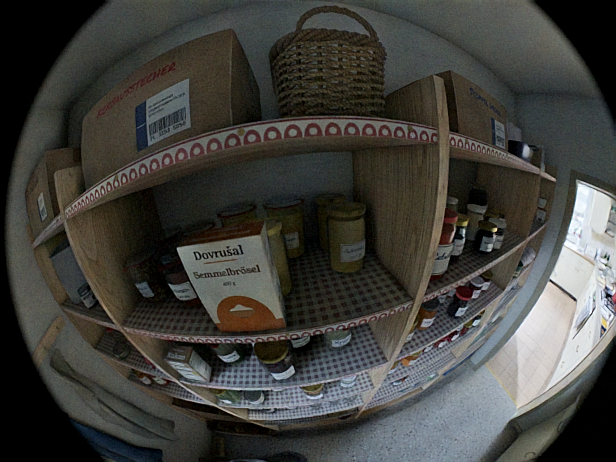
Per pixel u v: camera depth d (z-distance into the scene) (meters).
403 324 0.320
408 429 0.714
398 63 0.381
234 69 0.141
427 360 0.547
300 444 0.718
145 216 0.359
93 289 0.142
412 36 0.326
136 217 0.319
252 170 0.454
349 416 0.866
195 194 0.440
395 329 0.355
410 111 0.208
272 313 0.240
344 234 0.345
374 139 0.190
